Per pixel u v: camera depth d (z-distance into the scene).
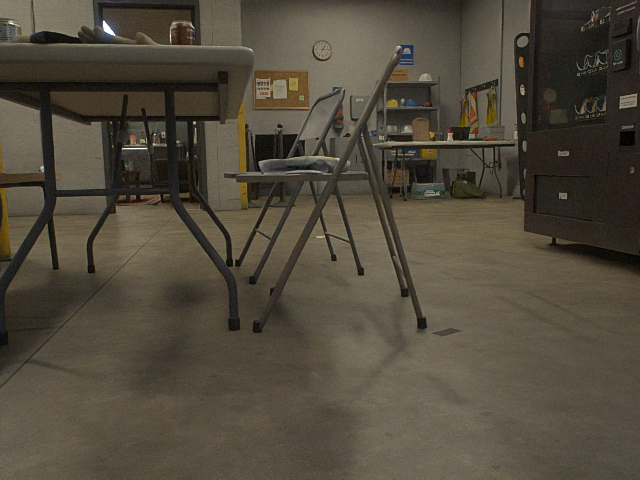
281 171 1.691
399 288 2.122
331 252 2.757
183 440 0.967
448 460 0.885
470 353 1.382
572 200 2.745
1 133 5.710
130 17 8.600
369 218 4.934
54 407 1.112
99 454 0.925
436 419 1.028
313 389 1.177
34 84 1.476
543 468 0.857
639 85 2.261
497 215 4.989
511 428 0.988
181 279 2.373
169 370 1.304
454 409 1.069
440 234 3.722
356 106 9.187
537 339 1.481
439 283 2.197
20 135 5.742
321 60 9.084
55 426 1.029
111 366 1.338
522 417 1.030
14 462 0.904
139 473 0.864
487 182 8.690
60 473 0.869
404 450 0.919
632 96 2.301
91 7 5.697
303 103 9.112
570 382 1.189
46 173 1.497
